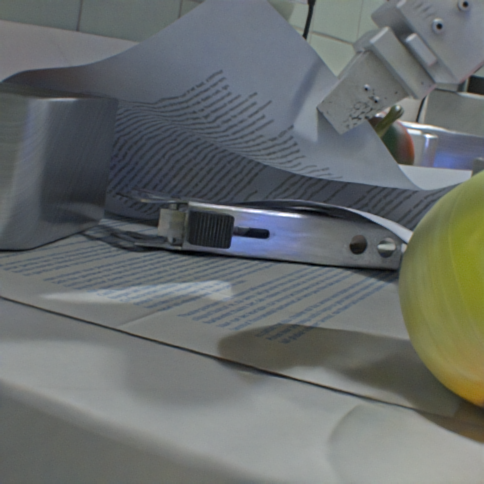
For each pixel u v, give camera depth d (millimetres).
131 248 418
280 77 415
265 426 230
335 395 262
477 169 413
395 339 329
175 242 424
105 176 443
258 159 455
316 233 438
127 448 215
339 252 443
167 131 513
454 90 1045
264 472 203
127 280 356
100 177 436
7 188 362
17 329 277
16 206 364
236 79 410
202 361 275
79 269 362
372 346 315
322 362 288
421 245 240
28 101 357
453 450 231
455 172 479
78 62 749
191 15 380
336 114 418
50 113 365
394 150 547
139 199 404
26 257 368
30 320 288
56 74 439
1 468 235
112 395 235
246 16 386
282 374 274
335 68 1239
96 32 787
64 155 387
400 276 254
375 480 206
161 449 211
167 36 387
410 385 277
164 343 287
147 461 213
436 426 247
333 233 441
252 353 287
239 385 258
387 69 402
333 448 222
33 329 279
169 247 420
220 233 416
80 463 222
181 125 442
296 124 428
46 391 230
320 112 425
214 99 417
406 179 436
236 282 382
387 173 436
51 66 721
